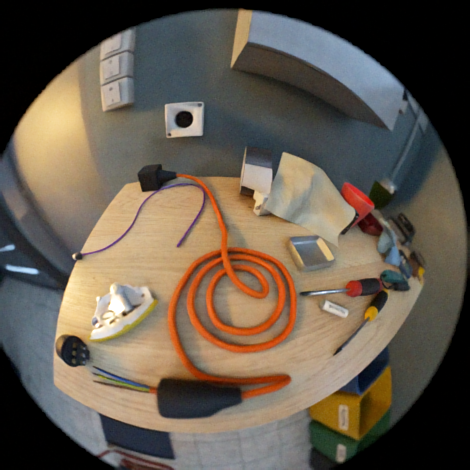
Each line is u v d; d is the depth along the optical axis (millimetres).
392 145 188
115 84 86
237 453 265
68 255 705
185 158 319
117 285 133
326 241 242
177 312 144
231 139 289
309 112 210
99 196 476
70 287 130
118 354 100
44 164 203
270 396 91
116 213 238
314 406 449
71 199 423
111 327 111
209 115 232
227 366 113
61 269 652
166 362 108
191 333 132
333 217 237
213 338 124
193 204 267
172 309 138
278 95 185
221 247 189
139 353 108
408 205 307
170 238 208
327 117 209
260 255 195
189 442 318
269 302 161
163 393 65
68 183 352
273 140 292
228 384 96
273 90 175
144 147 267
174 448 254
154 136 250
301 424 399
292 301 156
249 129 268
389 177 317
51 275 554
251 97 196
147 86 136
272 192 232
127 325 117
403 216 297
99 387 66
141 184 271
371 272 204
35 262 393
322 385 92
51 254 515
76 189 397
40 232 400
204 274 171
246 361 117
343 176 368
